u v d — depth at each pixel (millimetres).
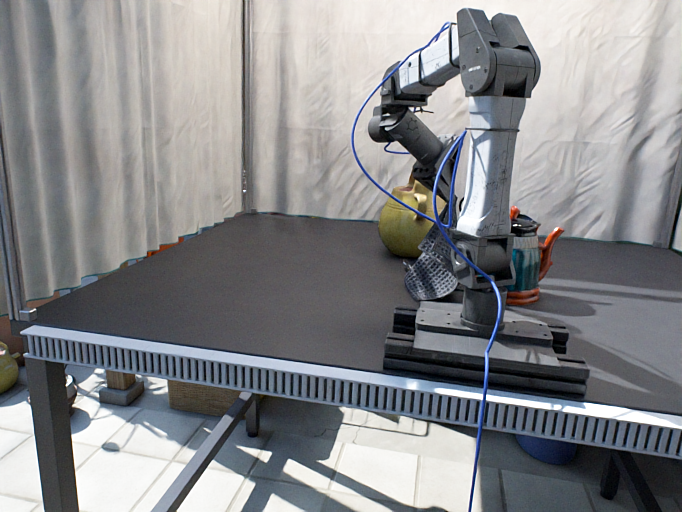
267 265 1231
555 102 1582
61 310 909
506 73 683
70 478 973
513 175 1678
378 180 1772
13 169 881
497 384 718
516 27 722
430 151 953
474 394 694
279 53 1741
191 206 1482
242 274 1155
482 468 1928
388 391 711
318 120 1757
